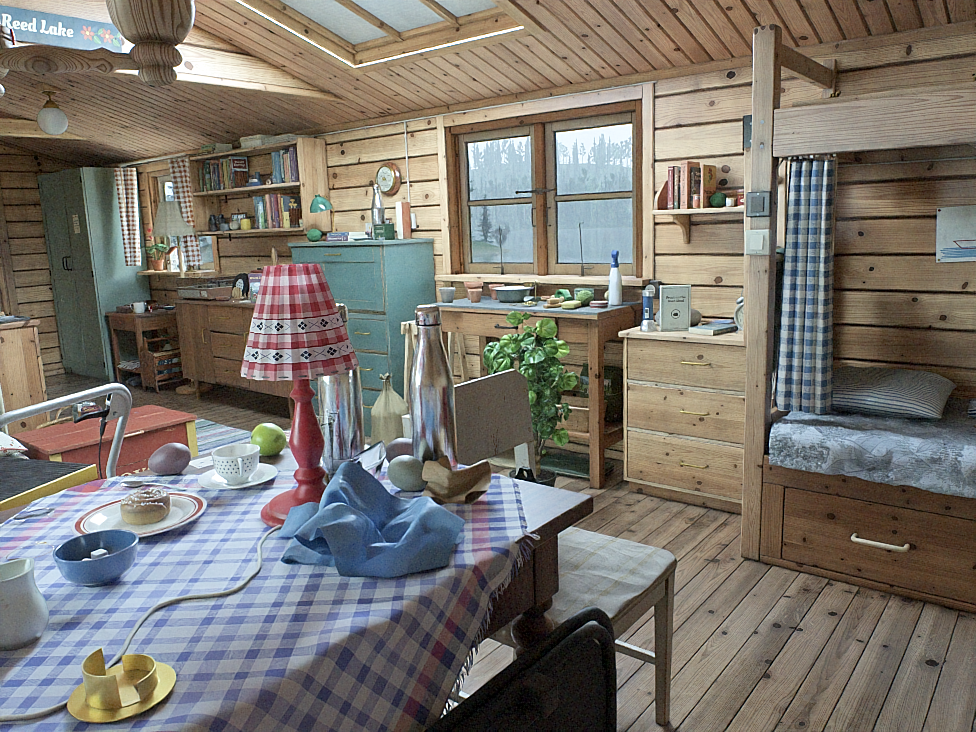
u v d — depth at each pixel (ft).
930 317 9.148
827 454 7.706
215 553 3.477
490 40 10.482
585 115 11.648
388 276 13.172
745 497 8.456
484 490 3.934
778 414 8.547
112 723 2.267
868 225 9.412
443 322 12.361
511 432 5.986
